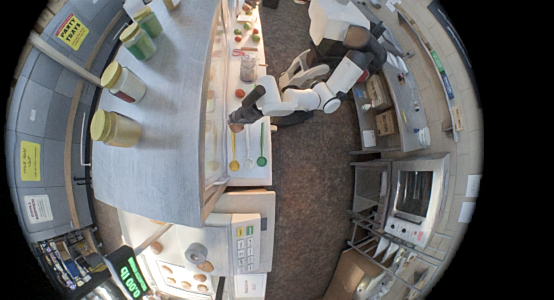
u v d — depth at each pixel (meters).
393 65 0.741
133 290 0.126
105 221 1.375
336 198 1.465
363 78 1.239
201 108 0.298
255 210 0.615
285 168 1.524
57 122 0.732
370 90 1.314
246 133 0.763
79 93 1.148
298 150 1.549
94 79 1.399
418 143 0.651
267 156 0.764
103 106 0.296
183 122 0.286
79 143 1.280
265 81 0.390
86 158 1.443
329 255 1.339
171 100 0.293
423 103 0.591
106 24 1.191
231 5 0.957
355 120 1.601
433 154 0.456
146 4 1.878
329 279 1.249
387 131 1.114
